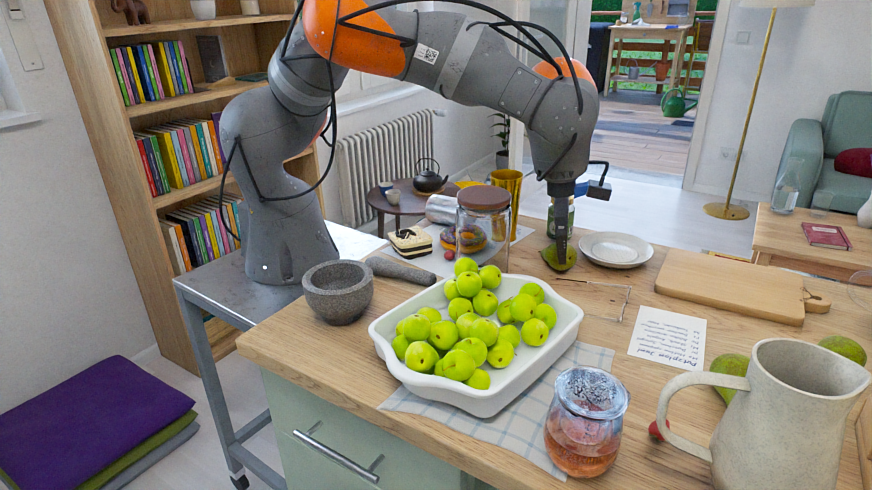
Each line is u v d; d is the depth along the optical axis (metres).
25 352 1.815
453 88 0.865
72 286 1.896
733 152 3.526
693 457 0.621
